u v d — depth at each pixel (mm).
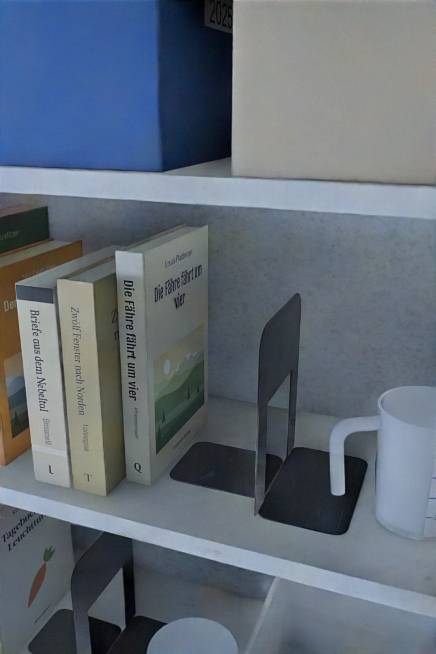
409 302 637
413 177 374
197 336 631
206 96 490
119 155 439
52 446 560
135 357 535
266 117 391
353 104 373
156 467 578
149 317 527
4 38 442
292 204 396
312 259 660
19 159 467
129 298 520
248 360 722
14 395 600
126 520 527
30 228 656
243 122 397
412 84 359
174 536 513
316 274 663
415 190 367
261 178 403
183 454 625
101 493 557
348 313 663
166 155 436
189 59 452
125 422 560
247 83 389
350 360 678
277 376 540
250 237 677
